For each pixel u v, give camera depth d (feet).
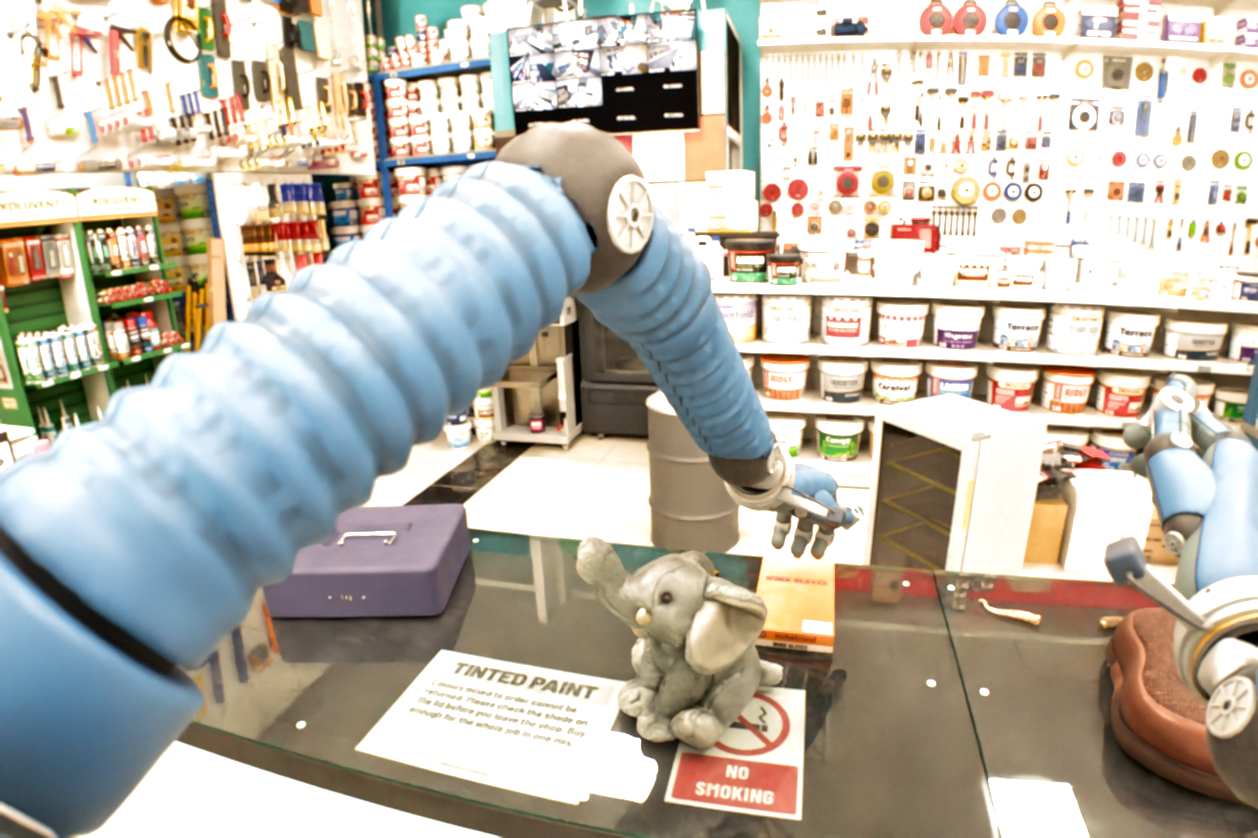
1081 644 2.974
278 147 14.225
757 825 2.157
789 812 2.200
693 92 14.875
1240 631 1.088
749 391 2.079
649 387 15.350
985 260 11.631
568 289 1.210
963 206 17.486
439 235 0.995
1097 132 16.057
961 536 7.600
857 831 2.108
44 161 9.354
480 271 1.017
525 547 4.113
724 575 3.748
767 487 2.558
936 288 11.645
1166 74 15.048
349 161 17.410
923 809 2.172
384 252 0.949
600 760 2.463
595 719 2.675
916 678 2.841
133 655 0.671
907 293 11.684
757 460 2.367
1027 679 2.775
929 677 2.841
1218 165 15.437
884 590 3.535
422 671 2.970
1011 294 11.247
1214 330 10.651
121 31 10.321
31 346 9.300
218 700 2.731
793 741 2.524
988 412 8.280
